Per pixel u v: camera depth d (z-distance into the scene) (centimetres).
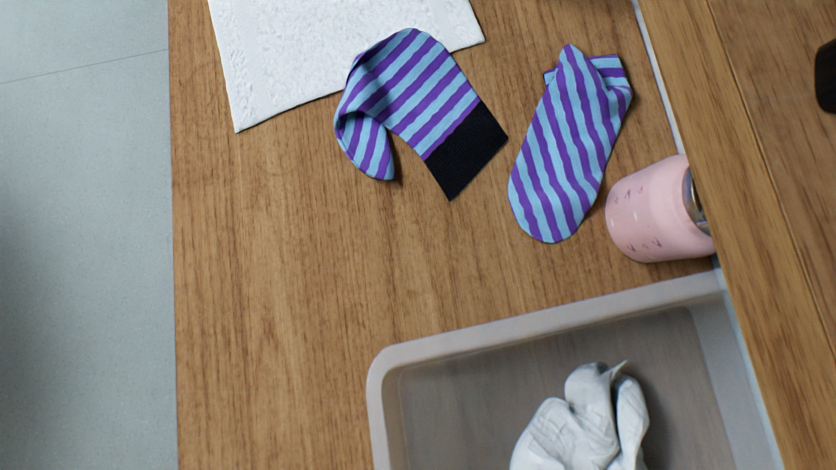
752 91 12.6
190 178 61.4
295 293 57.5
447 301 57.0
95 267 143.3
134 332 138.4
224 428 53.9
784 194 11.9
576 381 52.0
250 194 60.7
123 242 145.1
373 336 56.1
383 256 58.5
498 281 57.5
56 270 143.3
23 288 142.0
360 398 54.5
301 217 59.9
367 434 53.5
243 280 58.0
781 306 12.1
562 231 58.6
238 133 62.9
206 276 58.2
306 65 64.8
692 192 44.2
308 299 57.3
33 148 153.3
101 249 144.7
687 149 14.8
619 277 57.5
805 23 13.1
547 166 60.8
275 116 63.4
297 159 61.8
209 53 65.9
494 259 58.2
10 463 130.1
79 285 142.0
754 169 12.3
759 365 13.0
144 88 158.1
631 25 66.1
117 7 166.2
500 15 66.8
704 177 14.2
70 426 132.2
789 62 12.8
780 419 12.6
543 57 65.0
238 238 59.3
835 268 11.4
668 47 15.0
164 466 129.4
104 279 142.4
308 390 54.7
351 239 59.1
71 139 153.9
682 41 14.4
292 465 52.8
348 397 54.5
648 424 50.0
